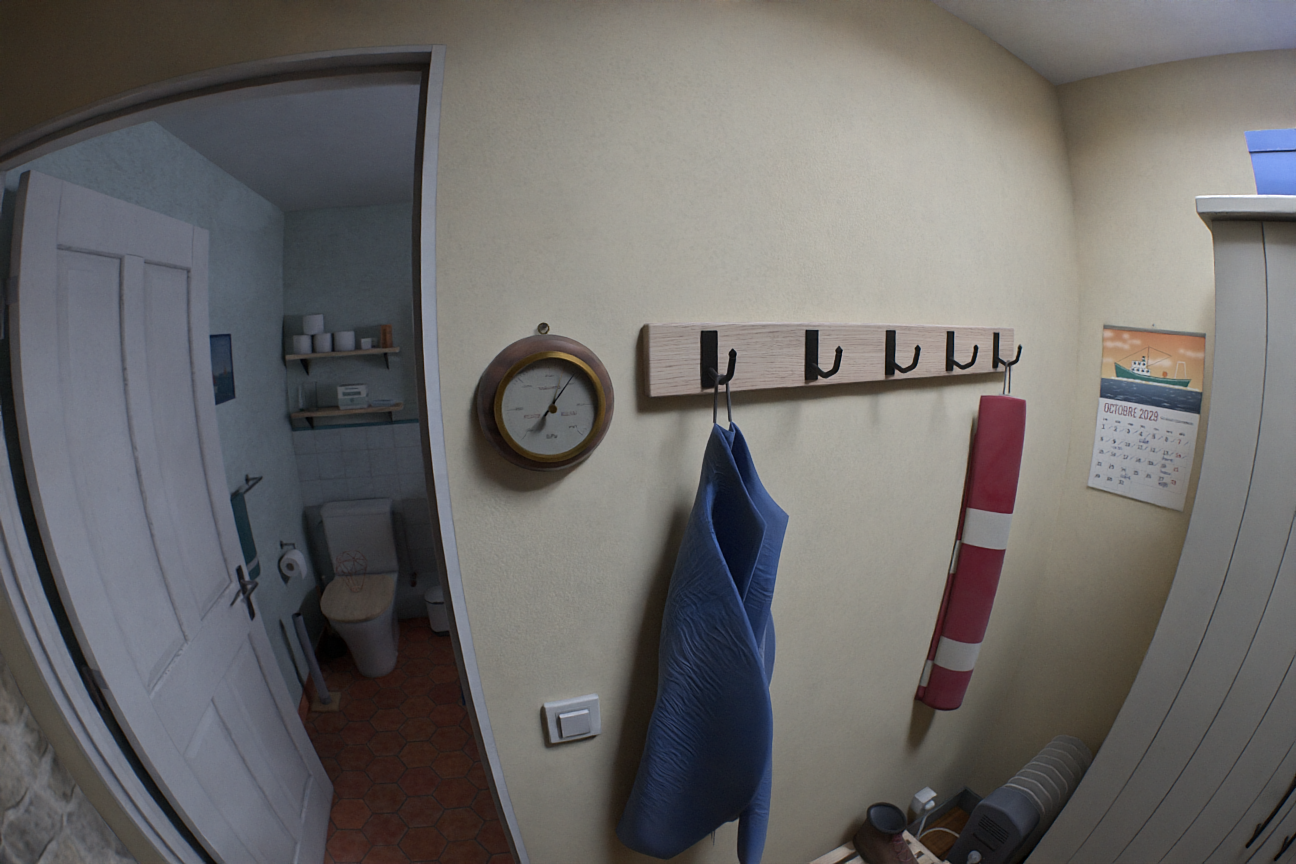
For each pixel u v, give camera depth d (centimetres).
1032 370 96.3
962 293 83.7
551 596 63.4
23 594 34.7
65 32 25.6
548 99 55.1
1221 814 22.8
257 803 84.0
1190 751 35.8
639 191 60.6
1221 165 56.0
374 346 248.9
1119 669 85.3
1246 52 36.9
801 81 66.5
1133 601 85.6
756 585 59.5
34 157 33.2
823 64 67.6
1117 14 54.4
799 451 73.9
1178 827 30.3
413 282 55.9
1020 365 94.0
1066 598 106.3
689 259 64.0
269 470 202.0
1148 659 50.3
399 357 260.2
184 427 98.9
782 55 64.9
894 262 76.4
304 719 173.7
